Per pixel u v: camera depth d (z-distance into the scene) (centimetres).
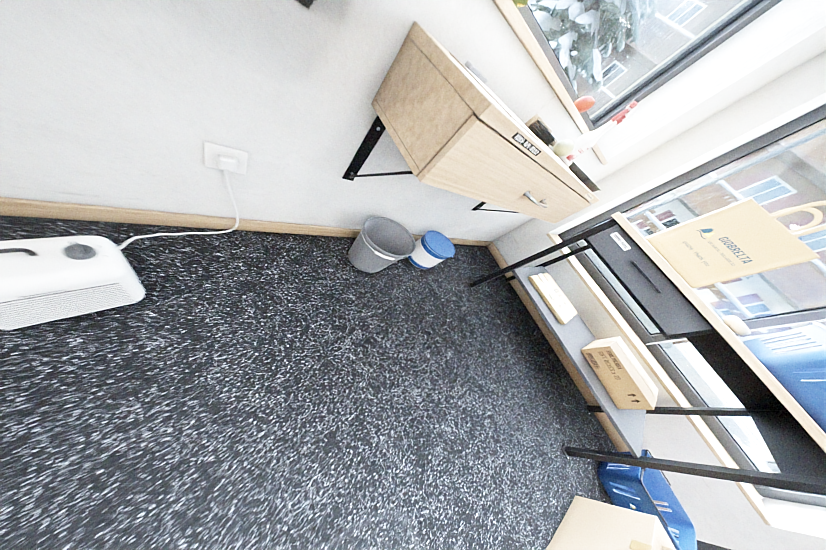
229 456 53.8
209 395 57.5
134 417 49.3
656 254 86.8
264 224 86.1
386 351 91.9
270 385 65.5
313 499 57.7
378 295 105.1
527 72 60.6
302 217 90.8
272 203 78.8
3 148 43.5
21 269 38.1
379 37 44.7
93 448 44.5
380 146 69.5
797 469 72.4
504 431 103.1
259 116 51.8
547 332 171.1
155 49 37.5
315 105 53.1
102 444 45.3
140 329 57.1
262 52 41.8
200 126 50.2
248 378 63.6
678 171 124.4
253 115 51.3
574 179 66.7
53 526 38.2
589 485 114.5
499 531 78.4
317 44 43.0
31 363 45.7
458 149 41.2
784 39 80.4
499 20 47.7
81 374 48.5
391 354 92.4
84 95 40.1
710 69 93.2
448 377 102.0
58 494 40.0
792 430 86.6
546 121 80.0
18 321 43.7
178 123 48.4
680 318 84.6
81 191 55.7
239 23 37.5
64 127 43.4
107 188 56.9
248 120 51.9
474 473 84.7
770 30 82.3
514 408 114.4
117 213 63.1
